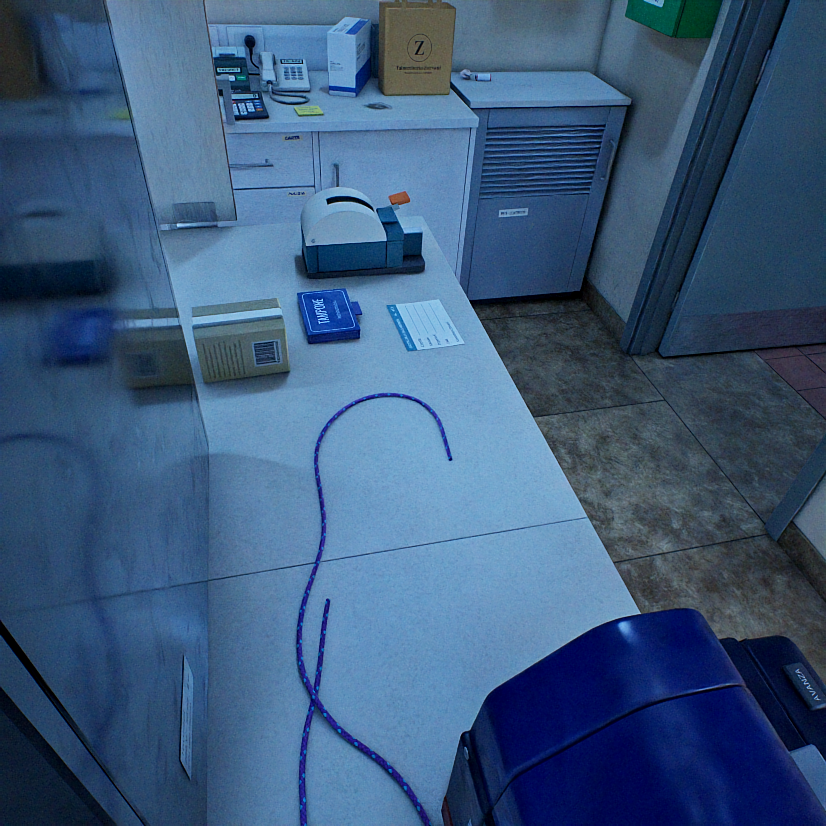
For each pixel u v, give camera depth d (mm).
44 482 194
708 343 2531
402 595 518
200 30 779
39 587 181
